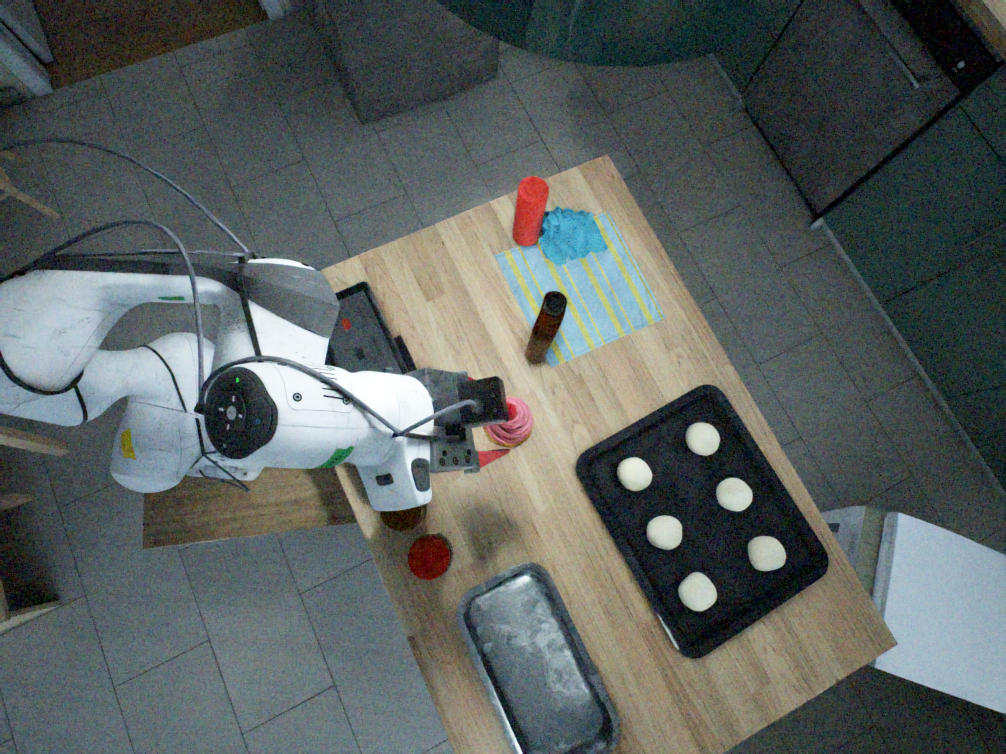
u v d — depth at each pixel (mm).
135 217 2051
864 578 1454
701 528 999
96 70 2191
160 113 2161
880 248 1923
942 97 1528
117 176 2087
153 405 809
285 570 1788
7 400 478
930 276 1797
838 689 1797
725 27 243
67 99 2152
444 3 250
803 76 1899
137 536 1788
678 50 246
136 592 1749
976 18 1365
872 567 1462
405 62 1955
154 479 805
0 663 1680
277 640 1738
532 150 2216
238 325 467
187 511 1142
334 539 1820
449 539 970
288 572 1788
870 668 1817
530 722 908
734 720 927
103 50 2214
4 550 1757
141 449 794
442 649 927
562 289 1095
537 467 1009
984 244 1603
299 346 482
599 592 963
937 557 1425
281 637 1741
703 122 2294
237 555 1791
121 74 2193
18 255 1991
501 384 511
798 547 1000
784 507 1001
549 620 947
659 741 913
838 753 1751
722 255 2150
